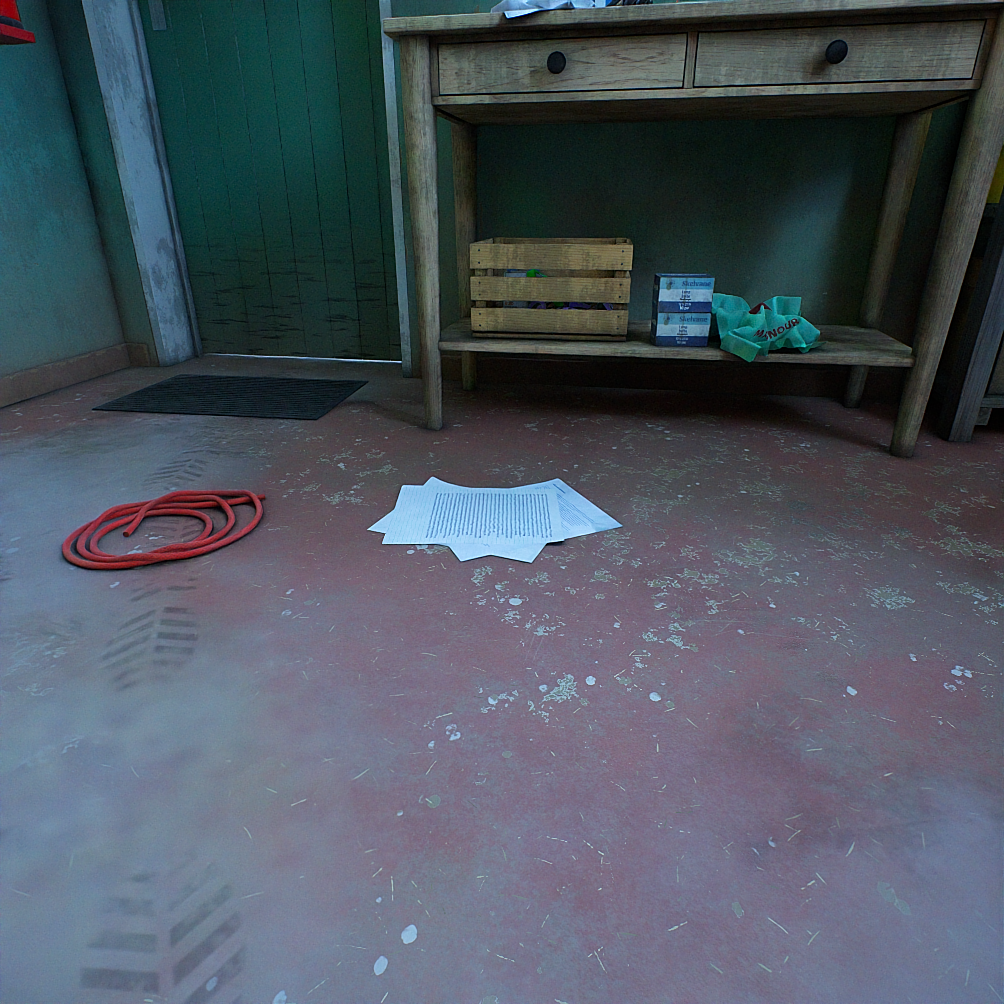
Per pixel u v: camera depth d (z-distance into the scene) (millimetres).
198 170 2028
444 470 1293
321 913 486
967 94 1178
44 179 1784
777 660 753
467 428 1534
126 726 660
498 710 680
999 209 1307
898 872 515
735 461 1334
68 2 1739
